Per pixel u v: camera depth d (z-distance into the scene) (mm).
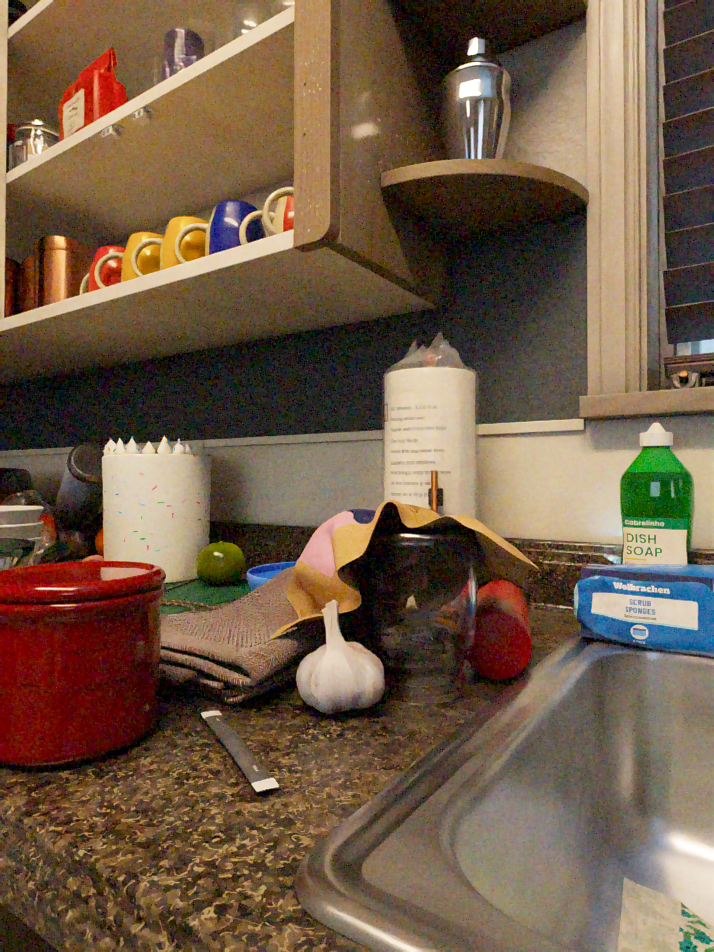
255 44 700
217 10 970
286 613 531
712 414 661
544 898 379
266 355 1047
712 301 697
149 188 1046
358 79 655
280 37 689
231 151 928
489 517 805
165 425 1199
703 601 530
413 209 743
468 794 301
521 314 790
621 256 710
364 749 354
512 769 346
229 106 816
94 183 1029
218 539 1078
